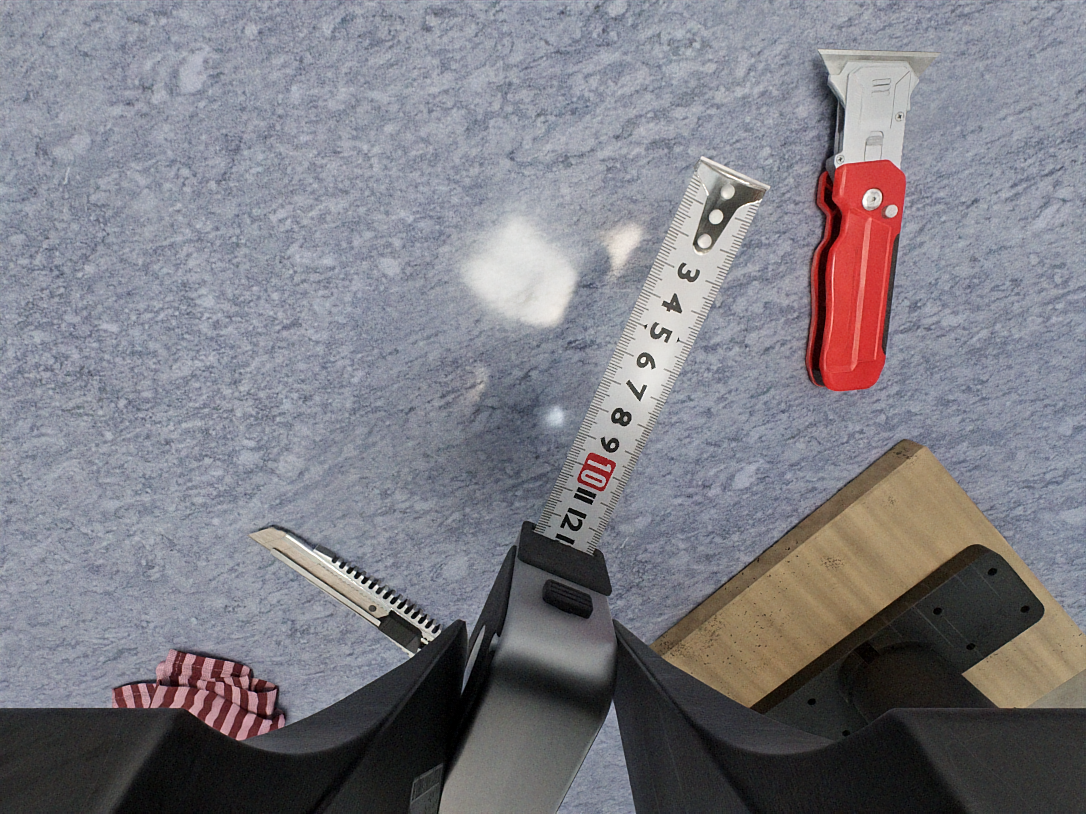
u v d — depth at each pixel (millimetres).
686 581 313
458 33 227
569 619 117
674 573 312
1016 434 288
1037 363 276
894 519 282
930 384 279
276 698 331
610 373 147
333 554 301
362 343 267
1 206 245
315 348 268
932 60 224
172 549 302
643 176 246
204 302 260
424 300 261
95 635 319
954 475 295
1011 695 321
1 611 313
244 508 295
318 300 261
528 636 109
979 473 295
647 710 93
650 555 308
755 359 273
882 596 297
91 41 226
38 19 224
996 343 272
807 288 263
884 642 287
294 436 282
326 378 273
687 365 274
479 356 270
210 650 323
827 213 248
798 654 309
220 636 320
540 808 111
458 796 111
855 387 257
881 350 251
